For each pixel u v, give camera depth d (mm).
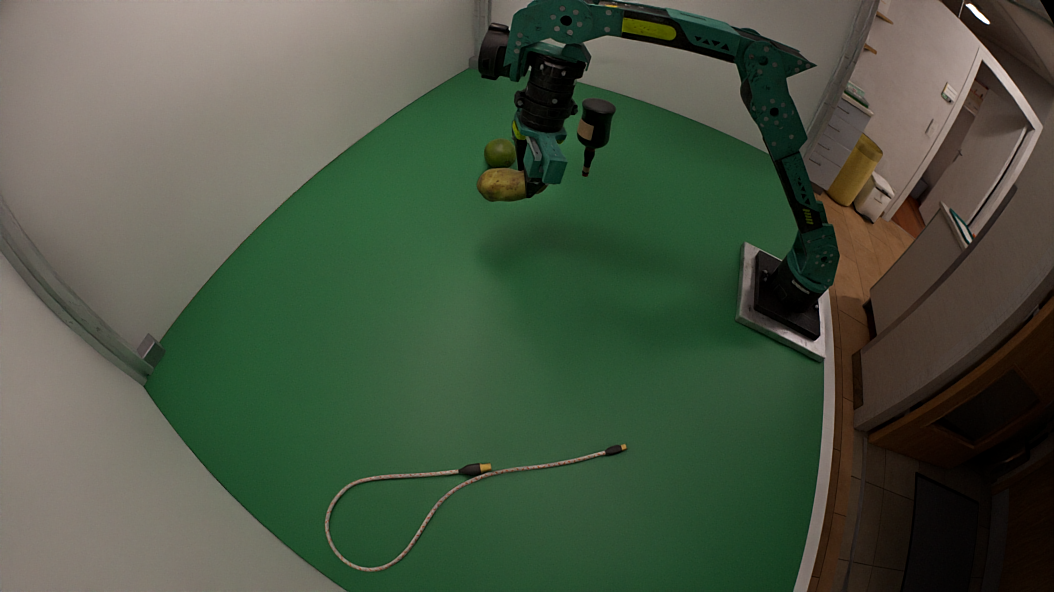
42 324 181
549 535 383
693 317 557
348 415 448
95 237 300
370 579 340
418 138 795
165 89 318
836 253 427
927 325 969
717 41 278
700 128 922
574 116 883
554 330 533
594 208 681
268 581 228
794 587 326
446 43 893
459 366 496
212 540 219
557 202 684
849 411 1353
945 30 789
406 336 516
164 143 363
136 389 381
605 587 349
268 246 601
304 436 427
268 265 577
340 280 564
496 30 353
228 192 529
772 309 535
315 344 500
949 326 818
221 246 560
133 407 315
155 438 306
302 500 381
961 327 739
